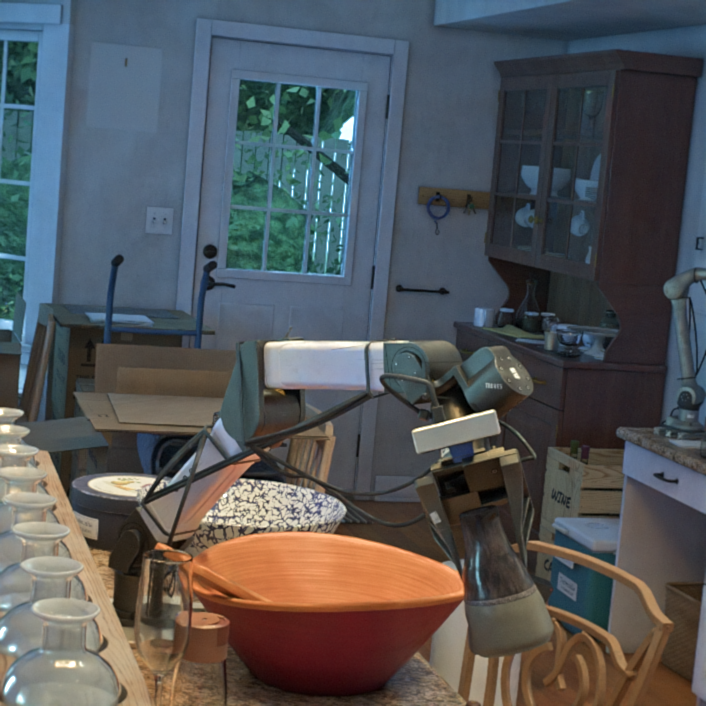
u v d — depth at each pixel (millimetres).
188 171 6855
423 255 7219
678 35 6225
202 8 6792
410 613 1818
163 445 3962
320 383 1862
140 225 6847
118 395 4250
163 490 2003
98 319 6142
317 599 2081
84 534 2489
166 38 6768
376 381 1800
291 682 1876
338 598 2083
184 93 6821
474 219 7263
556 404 6104
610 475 5694
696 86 6062
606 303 6699
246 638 1852
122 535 2049
